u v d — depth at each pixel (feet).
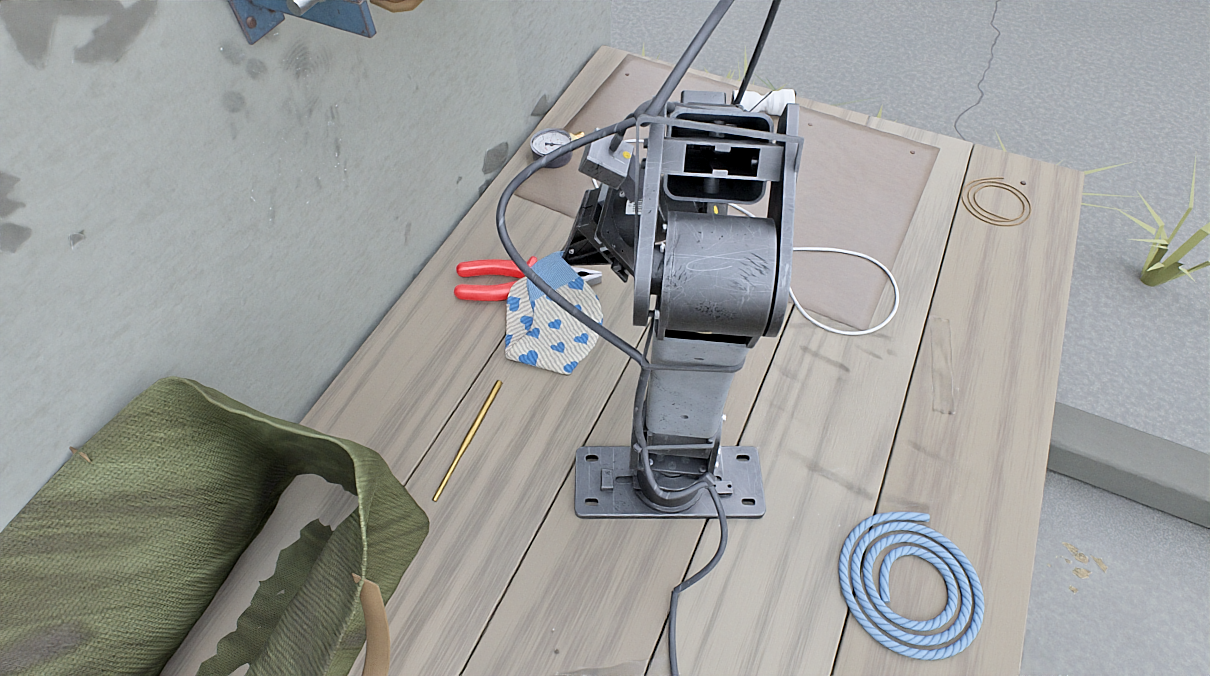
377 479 1.722
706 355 1.368
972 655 1.982
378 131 2.344
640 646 2.016
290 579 2.147
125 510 1.758
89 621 1.692
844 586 2.075
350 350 2.657
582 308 2.655
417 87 2.451
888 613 2.029
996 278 2.749
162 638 1.806
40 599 1.652
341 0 1.551
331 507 2.278
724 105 1.855
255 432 2.065
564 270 2.561
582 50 3.599
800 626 2.037
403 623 2.068
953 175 3.081
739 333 1.191
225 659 2.022
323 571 1.693
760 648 2.006
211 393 1.726
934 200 2.997
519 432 2.416
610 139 2.093
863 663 1.977
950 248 2.842
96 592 1.715
